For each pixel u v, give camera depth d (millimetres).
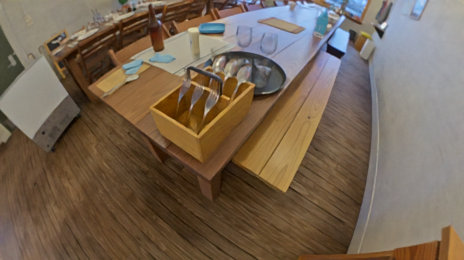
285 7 1617
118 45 1517
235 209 1137
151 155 1309
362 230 961
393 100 1264
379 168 1153
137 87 589
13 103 645
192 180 1224
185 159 442
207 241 1028
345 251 986
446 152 422
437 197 419
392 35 1559
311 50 848
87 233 967
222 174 1256
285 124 926
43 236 874
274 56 745
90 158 1270
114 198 1120
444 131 459
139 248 970
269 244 1029
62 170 1193
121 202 1111
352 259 481
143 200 1131
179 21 1890
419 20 677
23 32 835
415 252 212
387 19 1846
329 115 1636
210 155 451
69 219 994
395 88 1267
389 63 1569
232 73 449
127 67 646
